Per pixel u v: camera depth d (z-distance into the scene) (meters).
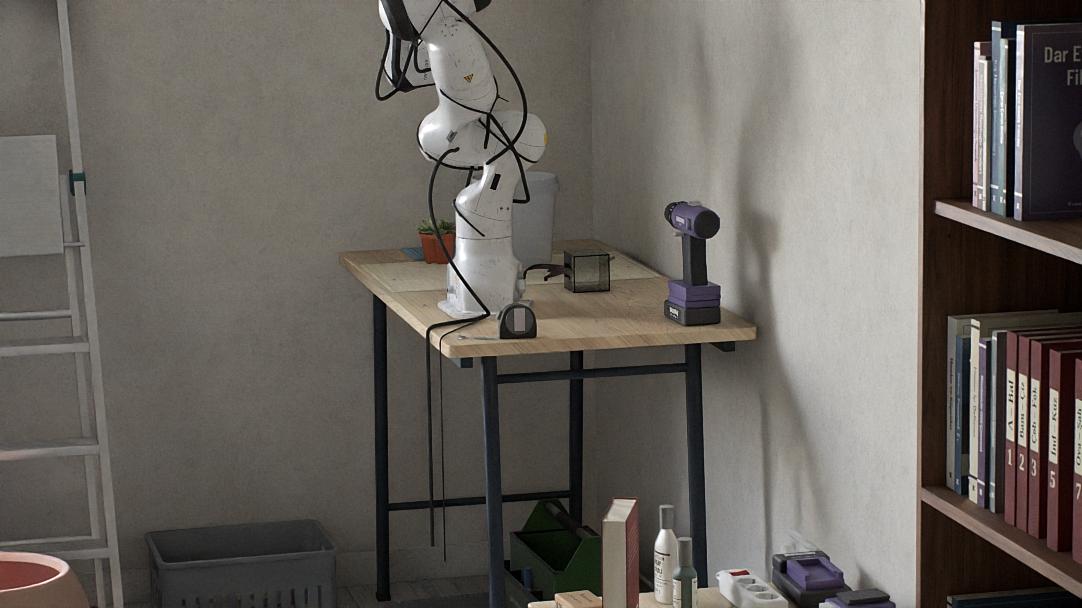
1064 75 3.416
